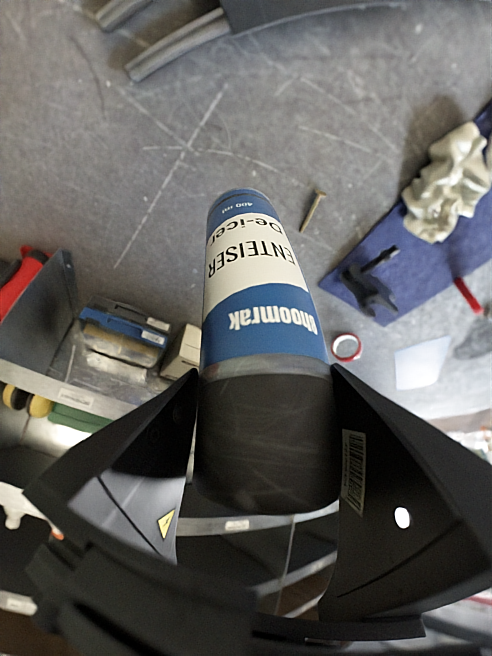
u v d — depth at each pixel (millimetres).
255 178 218
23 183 238
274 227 91
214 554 479
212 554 478
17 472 294
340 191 192
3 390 357
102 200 285
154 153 206
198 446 70
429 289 251
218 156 200
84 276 491
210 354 77
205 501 480
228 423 59
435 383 554
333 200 209
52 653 124
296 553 480
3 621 140
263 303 68
